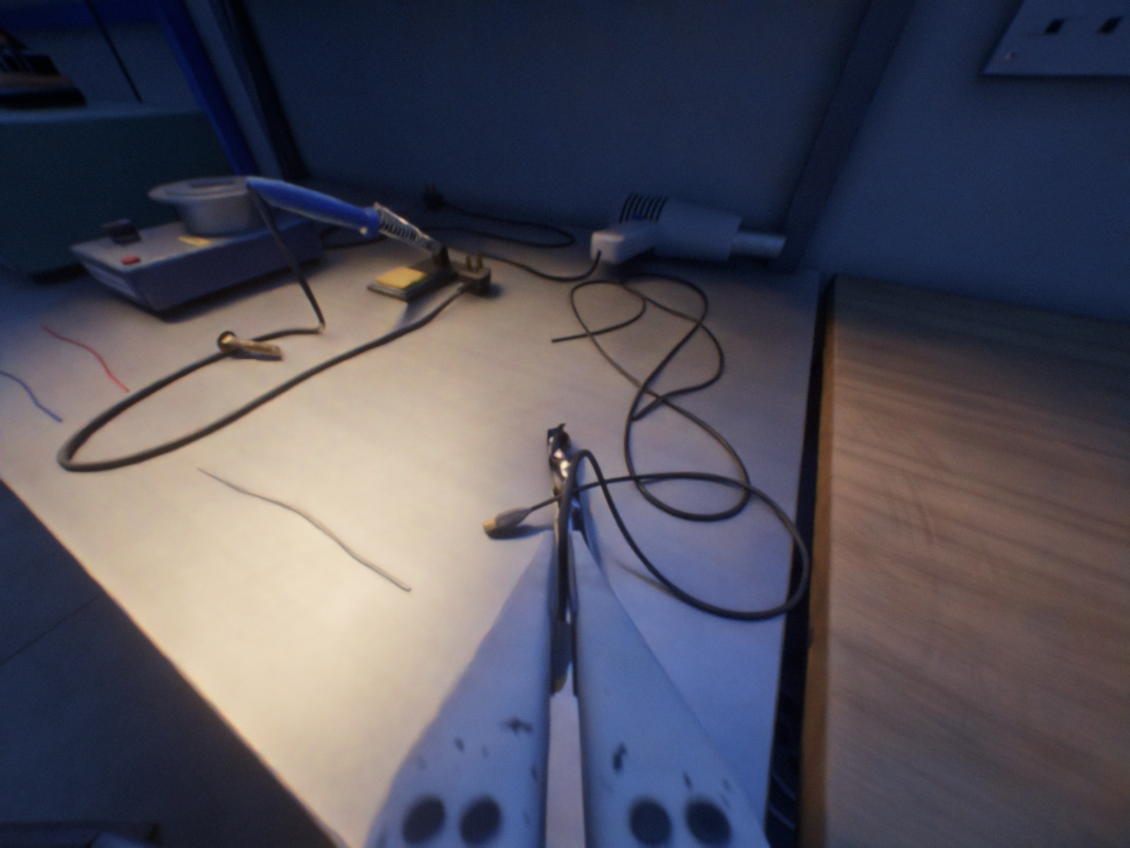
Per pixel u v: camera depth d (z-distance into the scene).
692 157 0.570
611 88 0.568
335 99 0.814
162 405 0.324
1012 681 0.184
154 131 0.523
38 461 0.277
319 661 0.186
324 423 0.311
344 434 0.302
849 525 0.246
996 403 0.341
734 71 0.494
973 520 0.250
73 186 0.480
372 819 0.147
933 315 0.465
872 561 0.228
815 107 0.478
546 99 0.619
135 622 0.199
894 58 0.426
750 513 0.252
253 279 0.518
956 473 0.280
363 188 0.916
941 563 0.228
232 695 0.176
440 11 0.617
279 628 0.197
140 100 0.641
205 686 0.178
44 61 0.496
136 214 0.535
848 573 0.223
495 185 0.753
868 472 0.280
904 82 0.432
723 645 0.194
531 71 0.605
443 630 0.197
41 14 1.071
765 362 0.385
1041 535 0.243
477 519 0.246
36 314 0.439
